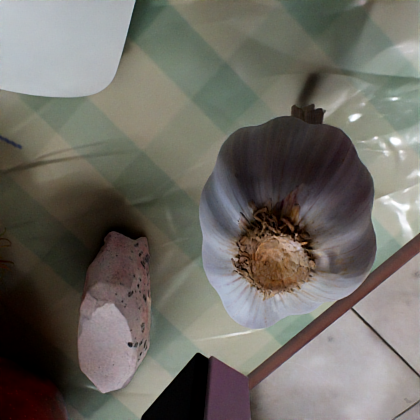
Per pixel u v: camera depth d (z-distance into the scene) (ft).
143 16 1.162
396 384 5.215
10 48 1.084
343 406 5.336
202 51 1.175
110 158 1.265
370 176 1.026
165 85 1.203
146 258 1.303
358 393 5.278
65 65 1.120
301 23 1.143
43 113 1.243
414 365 5.137
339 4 1.126
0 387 1.358
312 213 0.980
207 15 1.152
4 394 1.349
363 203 0.998
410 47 1.142
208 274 1.063
